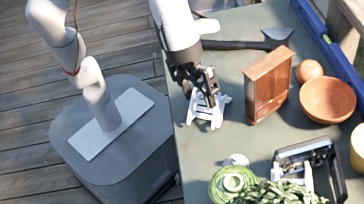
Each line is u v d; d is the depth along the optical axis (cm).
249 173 62.7
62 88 205.0
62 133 143.6
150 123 139.5
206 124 80.3
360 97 72.5
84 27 240.6
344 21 82.9
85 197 156.6
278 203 38.4
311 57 88.0
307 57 88.3
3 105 204.7
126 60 210.9
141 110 143.2
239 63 90.8
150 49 213.6
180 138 79.1
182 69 74.4
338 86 76.0
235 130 78.0
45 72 217.1
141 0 250.0
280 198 39.1
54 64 220.7
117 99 149.2
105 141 136.2
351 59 93.5
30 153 177.8
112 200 135.8
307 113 71.9
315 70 78.5
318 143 63.1
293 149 63.0
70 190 160.1
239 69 89.4
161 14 65.1
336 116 74.2
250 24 100.0
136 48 216.4
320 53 88.4
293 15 99.6
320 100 77.8
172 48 68.4
